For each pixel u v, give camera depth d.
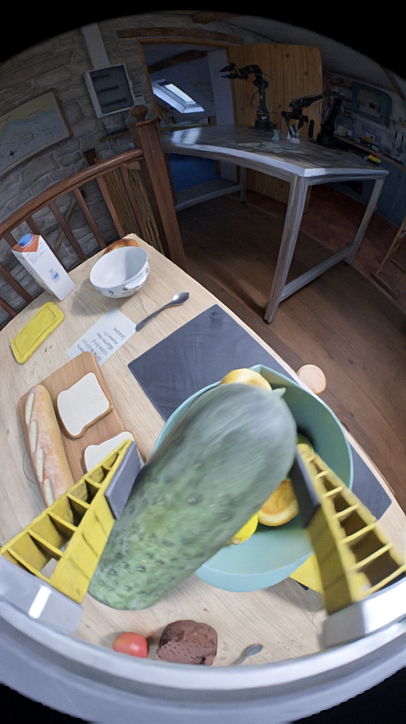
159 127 1.098
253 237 1.609
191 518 0.066
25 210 0.535
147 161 0.655
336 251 1.472
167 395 0.375
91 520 0.053
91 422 0.341
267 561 0.165
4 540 0.284
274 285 0.983
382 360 1.070
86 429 0.346
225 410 0.076
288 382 0.214
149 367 0.399
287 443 0.071
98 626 0.204
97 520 0.057
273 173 0.528
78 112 0.658
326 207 1.798
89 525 0.052
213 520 0.066
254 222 1.707
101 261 0.449
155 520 0.068
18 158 0.706
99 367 0.409
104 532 0.060
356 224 1.646
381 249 1.465
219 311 0.428
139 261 0.473
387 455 0.860
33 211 0.566
